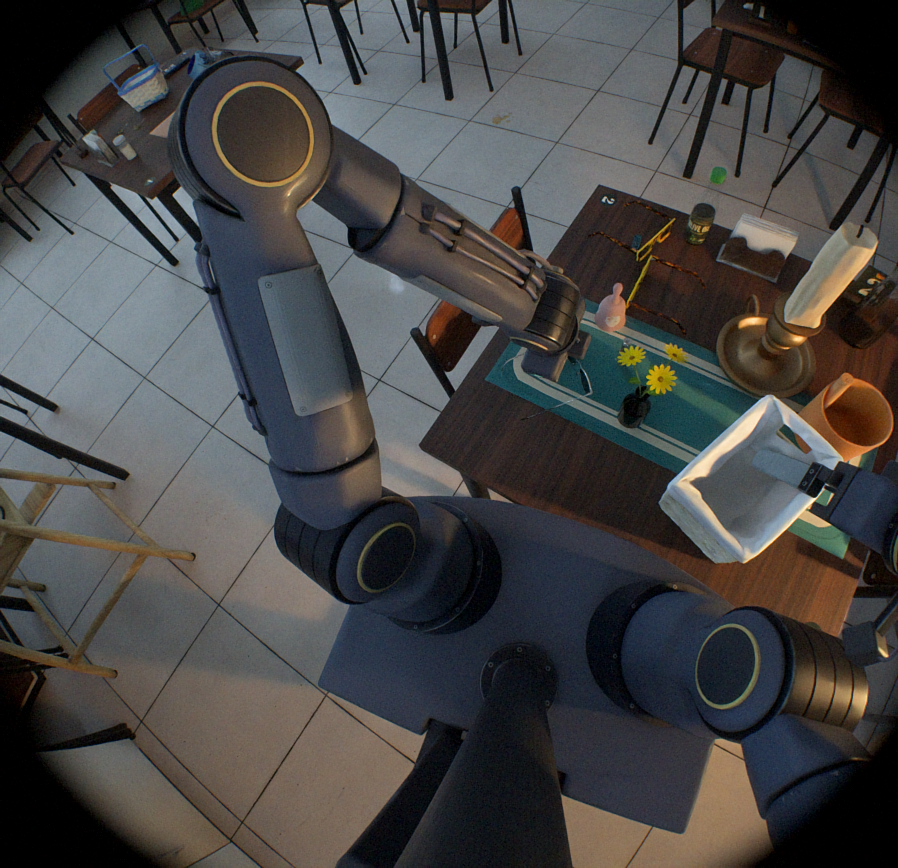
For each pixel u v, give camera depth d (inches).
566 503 32.45
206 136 9.22
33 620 66.41
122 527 70.29
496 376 36.98
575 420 34.58
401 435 68.99
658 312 35.49
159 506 70.67
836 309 34.81
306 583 62.69
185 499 70.42
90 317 90.33
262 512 67.64
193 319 84.64
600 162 84.39
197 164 9.47
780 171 77.93
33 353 89.71
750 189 77.16
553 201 82.12
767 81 63.28
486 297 16.02
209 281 11.87
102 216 104.11
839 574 27.77
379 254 13.51
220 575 64.90
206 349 81.25
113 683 60.87
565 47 101.48
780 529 24.36
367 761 53.14
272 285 11.34
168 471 72.84
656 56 95.97
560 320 18.16
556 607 21.62
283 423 13.48
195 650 61.24
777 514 25.74
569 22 106.14
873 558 30.27
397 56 109.88
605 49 99.25
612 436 33.69
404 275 14.82
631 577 21.61
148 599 65.06
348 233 14.51
